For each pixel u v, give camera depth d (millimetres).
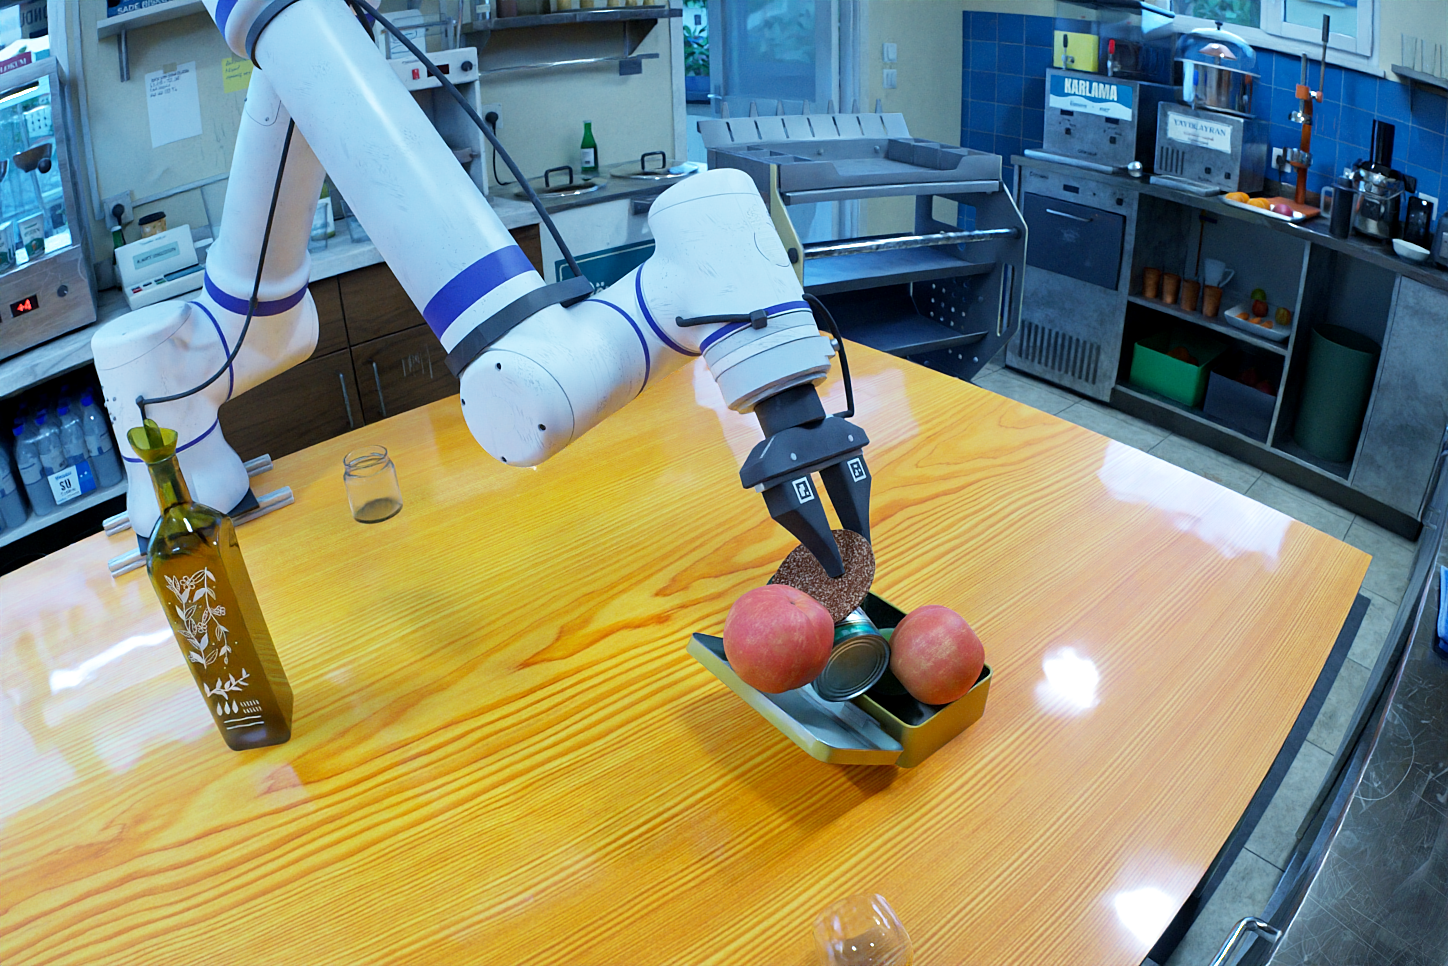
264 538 1049
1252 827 1422
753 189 710
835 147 2160
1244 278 2969
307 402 1815
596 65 2536
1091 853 611
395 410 1977
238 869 598
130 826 620
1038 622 870
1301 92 2226
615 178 2430
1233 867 1351
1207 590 900
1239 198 2372
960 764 709
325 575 974
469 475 1181
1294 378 2562
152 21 1545
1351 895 377
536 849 642
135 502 990
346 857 623
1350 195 2074
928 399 1362
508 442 665
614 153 2724
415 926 571
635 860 634
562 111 2535
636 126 2732
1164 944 1231
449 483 1162
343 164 622
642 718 773
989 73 3543
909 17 3306
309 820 653
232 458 1083
